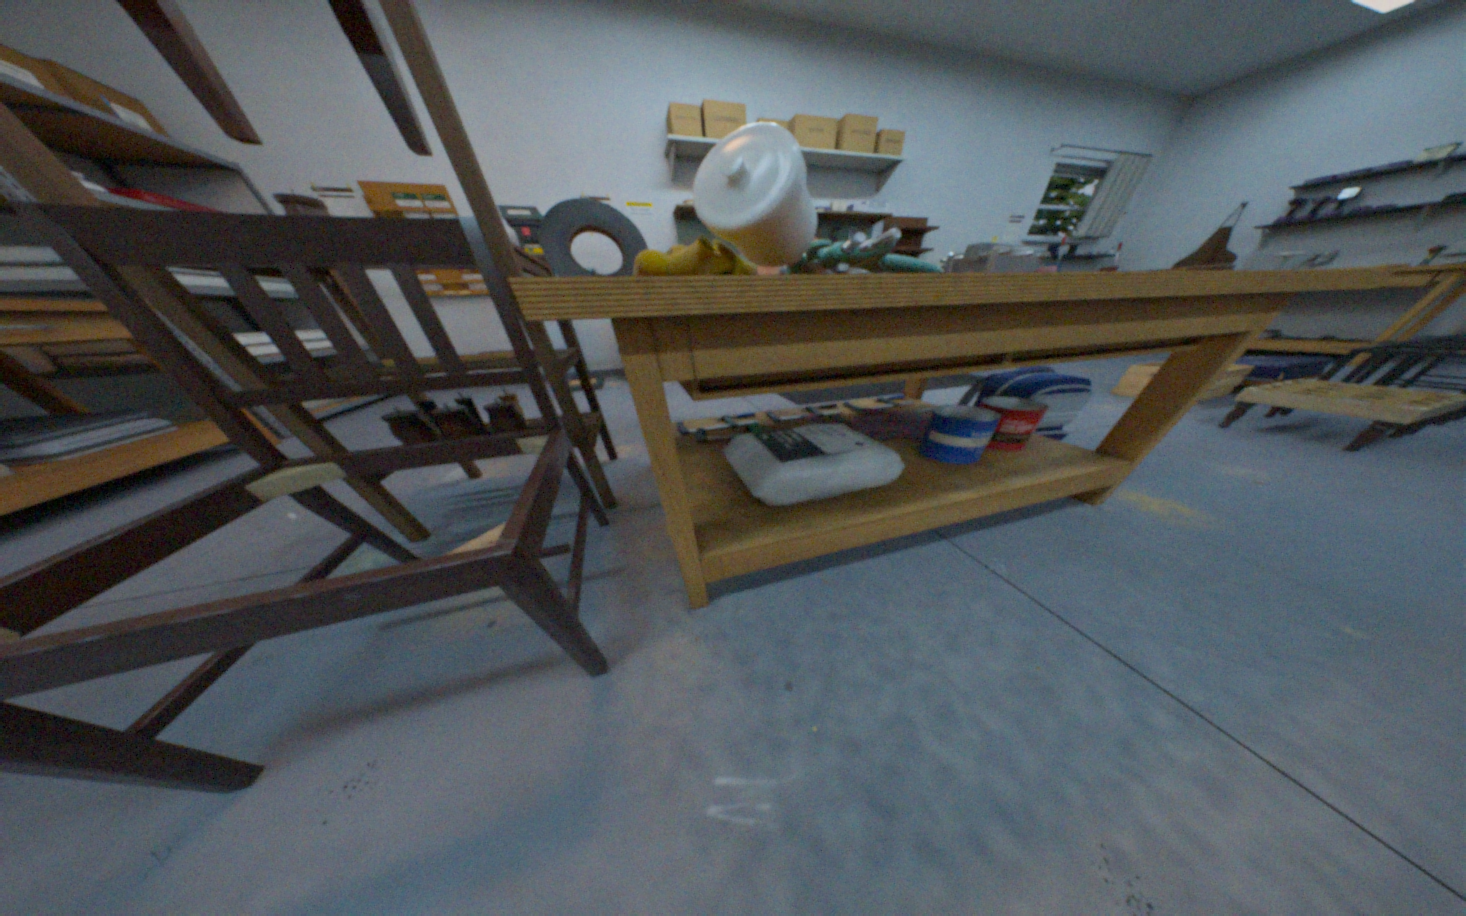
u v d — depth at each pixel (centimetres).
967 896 34.1
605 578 77.0
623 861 37.1
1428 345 141.0
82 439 118.8
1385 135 251.8
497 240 59.7
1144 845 36.9
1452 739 44.6
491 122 209.2
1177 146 340.6
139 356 151.5
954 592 69.9
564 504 107.8
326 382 57.3
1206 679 52.5
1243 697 50.0
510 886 35.7
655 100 223.6
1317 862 35.4
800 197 35.6
